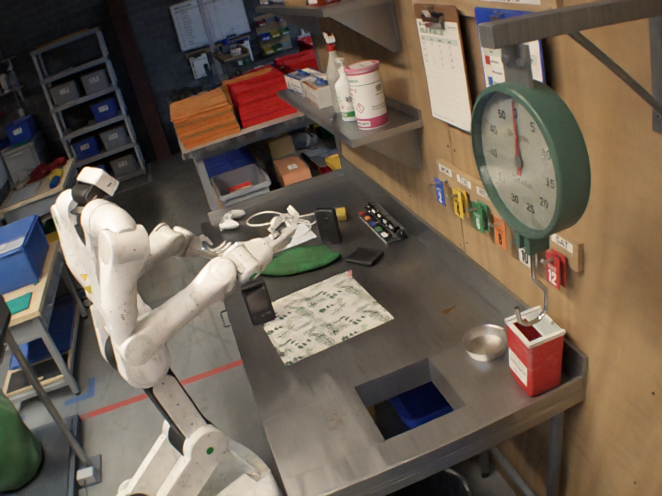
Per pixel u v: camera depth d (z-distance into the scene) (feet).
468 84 4.351
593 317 3.929
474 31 4.144
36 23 19.801
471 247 5.671
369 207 7.687
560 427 4.588
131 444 9.000
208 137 12.392
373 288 6.288
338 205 8.383
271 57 23.357
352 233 7.521
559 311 4.388
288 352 5.632
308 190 9.140
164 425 6.291
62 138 20.626
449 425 4.345
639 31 2.563
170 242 6.178
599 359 4.003
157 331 4.654
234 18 22.153
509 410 4.316
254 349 5.801
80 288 13.284
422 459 4.018
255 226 8.401
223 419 9.126
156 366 5.365
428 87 5.046
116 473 8.458
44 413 10.173
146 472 6.177
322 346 5.596
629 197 3.139
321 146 17.150
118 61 21.502
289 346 5.713
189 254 6.625
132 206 19.266
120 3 20.142
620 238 3.351
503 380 4.619
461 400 4.578
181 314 4.775
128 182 21.910
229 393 9.672
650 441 3.591
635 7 2.181
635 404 3.678
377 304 6.004
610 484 4.291
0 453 7.711
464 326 5.361
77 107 21.724
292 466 4.340
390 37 5.528
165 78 22.387
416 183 6.533
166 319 4.707
